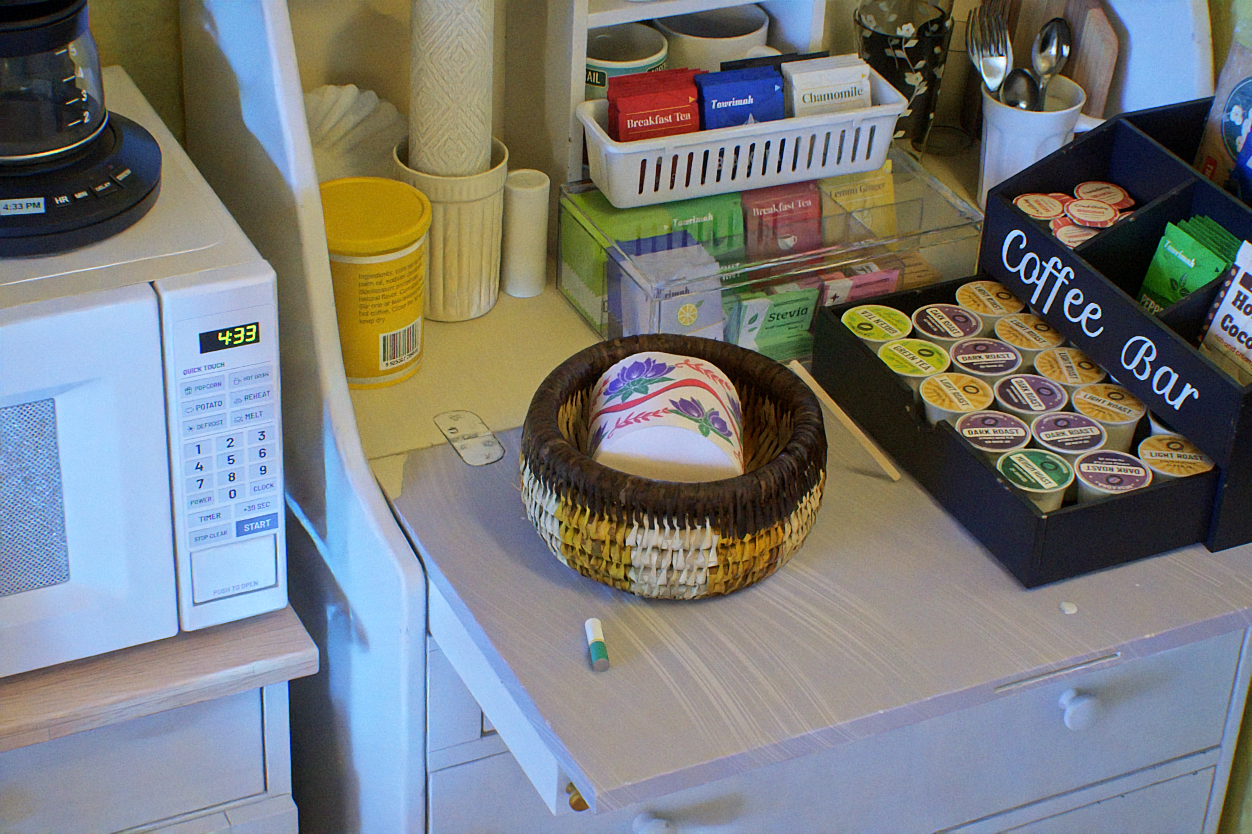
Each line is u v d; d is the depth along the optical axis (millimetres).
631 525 1618
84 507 1664
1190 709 2144
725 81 1946
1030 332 1865
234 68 1809
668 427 1629
